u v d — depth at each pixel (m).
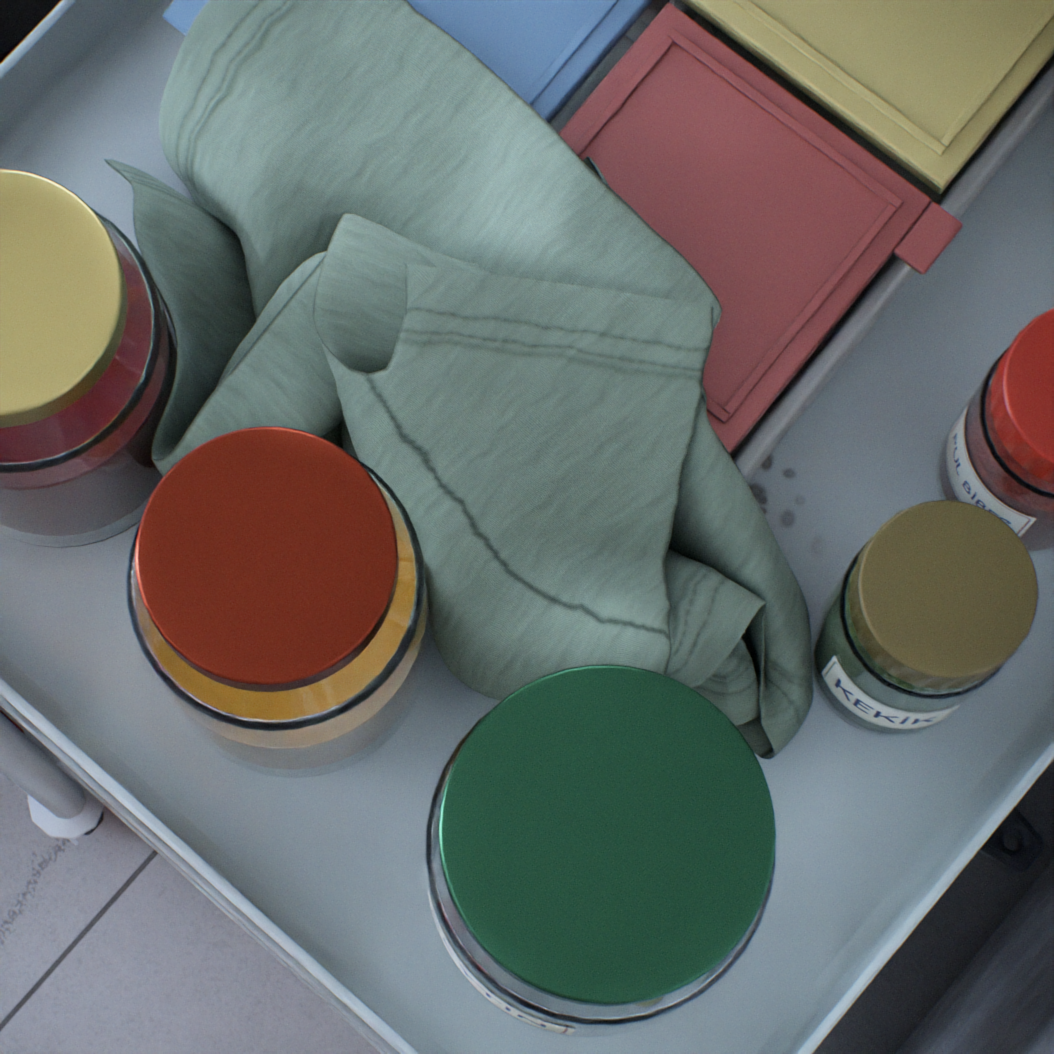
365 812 0.715
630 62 0.713
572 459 0.680
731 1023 0.703
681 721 0.614
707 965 0.602
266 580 0.608
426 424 0.671
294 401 0.684
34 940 1.483
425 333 0.666
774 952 0.707
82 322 0.621
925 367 0.742
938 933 1.483
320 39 0.711
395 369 0.667
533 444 0.678
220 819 0.714
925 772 0.717
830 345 0.721
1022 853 0.939
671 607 0.687
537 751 0.612
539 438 0.678
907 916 0.679
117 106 0.759
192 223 0.707
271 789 0.716
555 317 0.668
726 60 0.714
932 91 0.712
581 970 0.601
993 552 0.638
